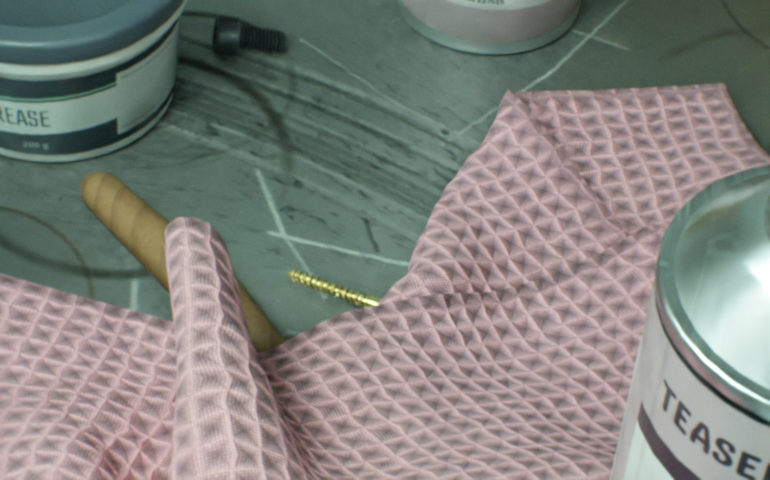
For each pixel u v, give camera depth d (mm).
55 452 415
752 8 633
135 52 541
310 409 454
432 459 432
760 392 306
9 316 475
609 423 472
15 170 561
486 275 525
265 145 574
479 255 529
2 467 414
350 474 425
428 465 428
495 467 427
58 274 531
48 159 561
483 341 502
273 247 543
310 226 549
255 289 530
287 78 597
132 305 524
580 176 555
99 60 529
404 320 495
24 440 422
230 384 408
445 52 609
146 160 567
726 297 313
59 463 411
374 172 567
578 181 554
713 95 594
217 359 413
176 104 585
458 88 597
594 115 585
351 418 452
